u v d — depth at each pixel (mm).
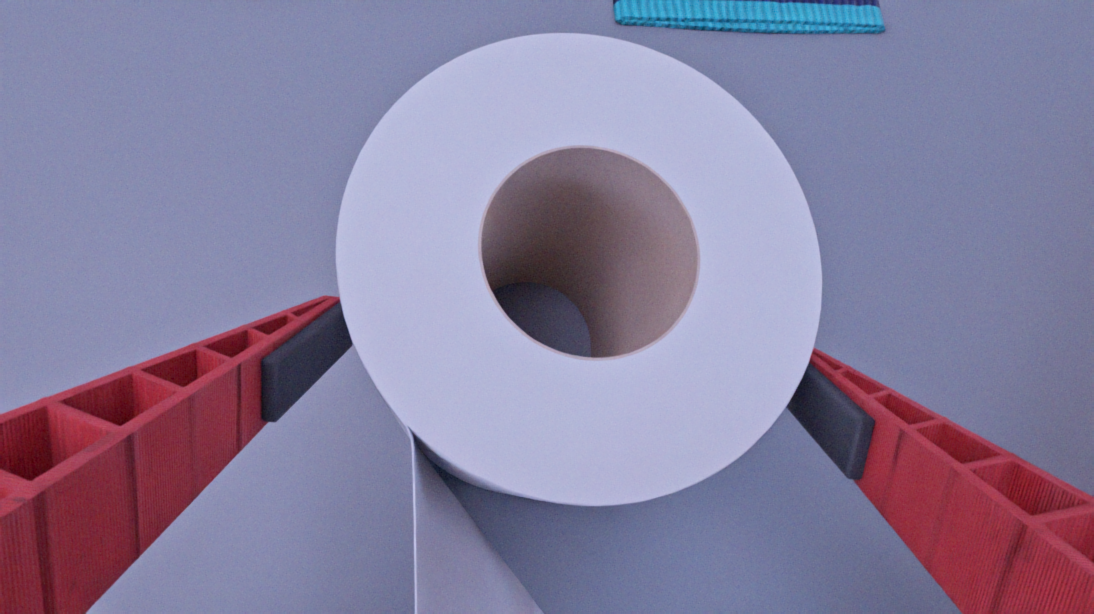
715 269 96
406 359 86
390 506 146
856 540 160
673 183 98
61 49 160
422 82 96
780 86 188
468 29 178
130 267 150
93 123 157
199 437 68
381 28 174
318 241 158
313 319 98
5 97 155
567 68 100
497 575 125
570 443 87
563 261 145
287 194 160
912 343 175
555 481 85
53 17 161
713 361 92
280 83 166
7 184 150
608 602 148
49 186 152
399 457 149
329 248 158
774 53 191
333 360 103
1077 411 178
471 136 95
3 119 154
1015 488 69
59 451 60
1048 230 190
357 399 151
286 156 162
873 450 81
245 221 156
